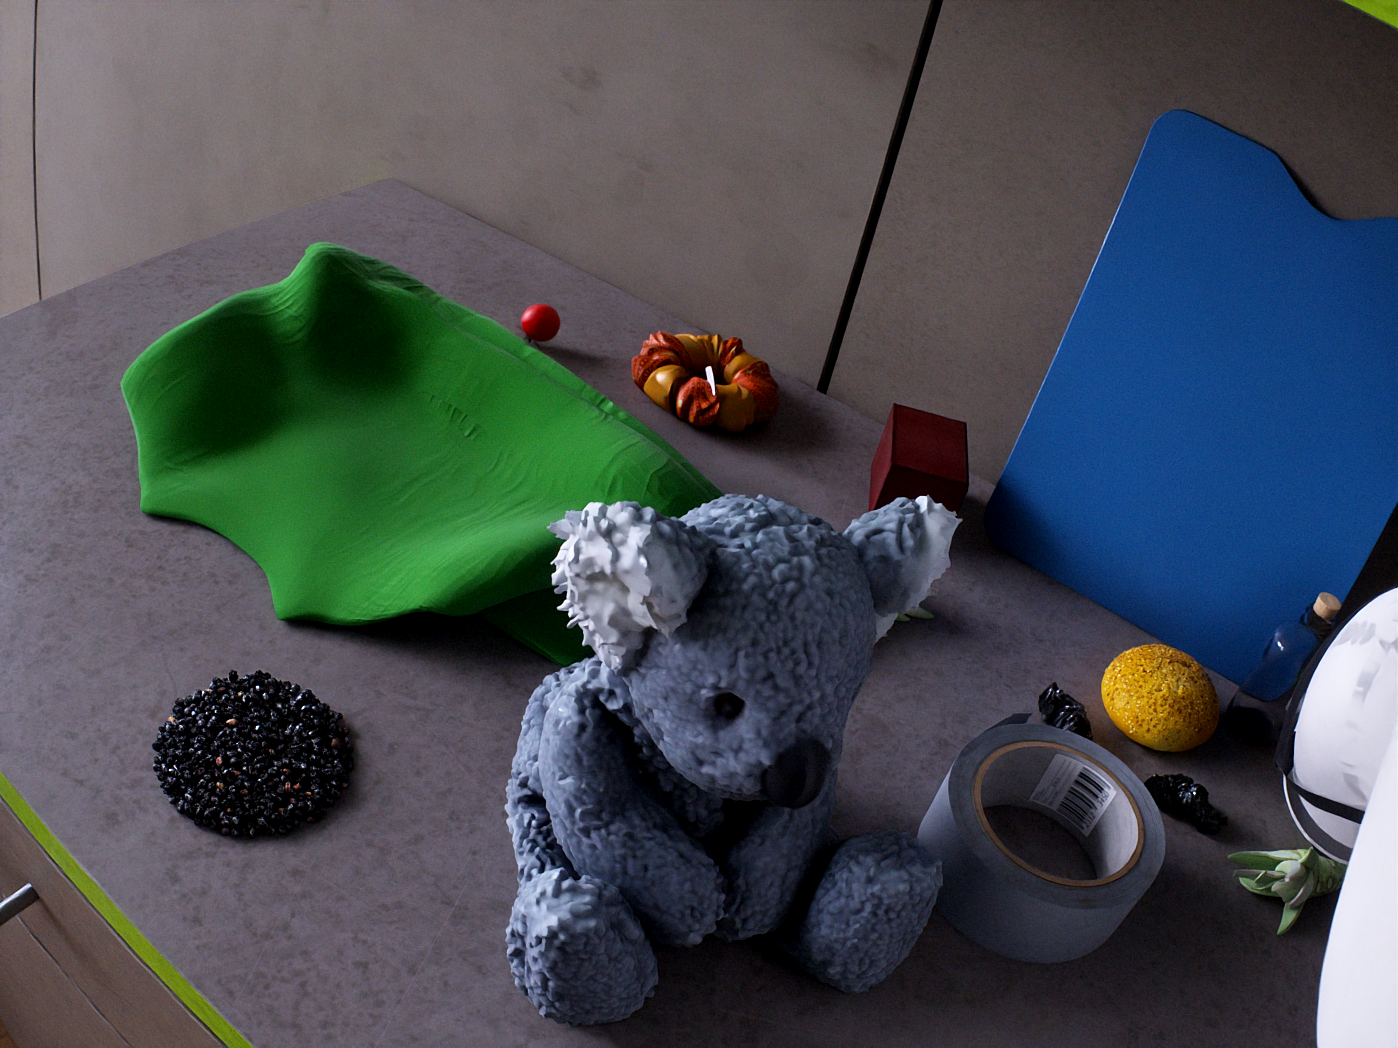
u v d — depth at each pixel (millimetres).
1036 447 729
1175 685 627
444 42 921
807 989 475
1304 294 625
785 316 858
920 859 463
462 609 575
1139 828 523
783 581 394
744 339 886
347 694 548
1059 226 715
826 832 484
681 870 447
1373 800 214
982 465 819
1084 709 627
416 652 580
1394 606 344
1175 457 687
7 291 1595
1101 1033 479
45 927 554
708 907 447
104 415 670
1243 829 598
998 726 567
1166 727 620
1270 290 635
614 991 419
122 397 688
